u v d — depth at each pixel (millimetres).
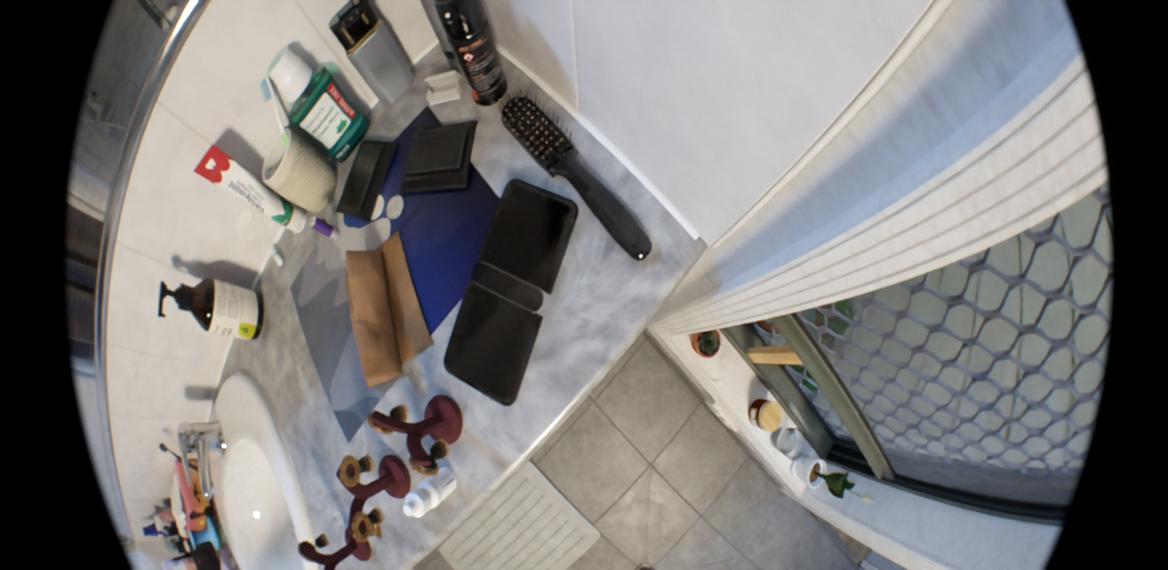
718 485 897
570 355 282
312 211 314
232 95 151
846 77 89
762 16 106
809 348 413
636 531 869
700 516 872
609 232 296
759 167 176
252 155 219
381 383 274
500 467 257
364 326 247
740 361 683
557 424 270
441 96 355
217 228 199
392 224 317
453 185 319
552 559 838
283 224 286
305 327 288
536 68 340
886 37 61
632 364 1012
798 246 188
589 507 897
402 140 344
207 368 227
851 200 132
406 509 175
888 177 101
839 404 397
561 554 844
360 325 245
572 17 221
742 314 321
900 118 79
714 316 391
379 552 223
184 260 149
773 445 612
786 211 188
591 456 942
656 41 175
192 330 182
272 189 256
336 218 322
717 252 310
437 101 354
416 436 207
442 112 352
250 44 143
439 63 376
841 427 541
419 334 283
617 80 239
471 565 822
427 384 275
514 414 269
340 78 290
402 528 235
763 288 245
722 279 338
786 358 503
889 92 78
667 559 834
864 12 63
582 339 285
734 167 197
